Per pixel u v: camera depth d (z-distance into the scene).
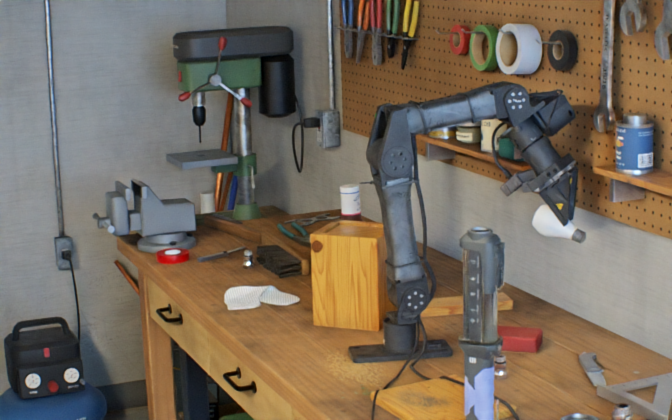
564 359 2.353
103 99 4.402
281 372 2.336
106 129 4.427
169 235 3.243
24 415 4.100
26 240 4.387
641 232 2.396
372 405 2.140
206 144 4.583
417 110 2.299
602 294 2.542
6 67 4.245
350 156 3.638
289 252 3.053
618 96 2.374
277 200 4.237
